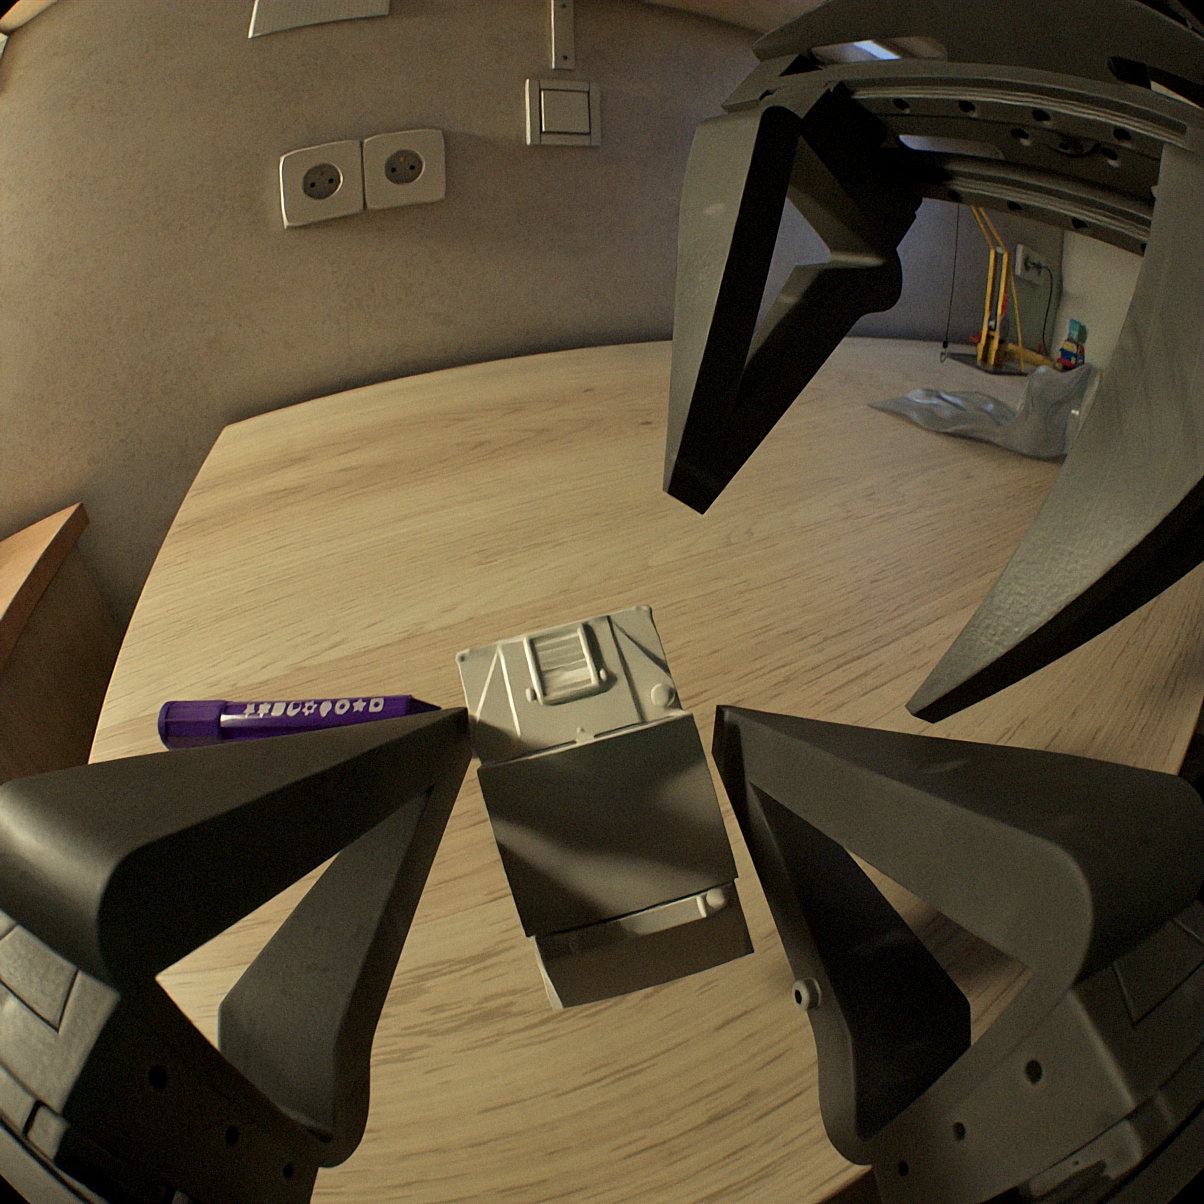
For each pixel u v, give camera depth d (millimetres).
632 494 290
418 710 155
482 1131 73
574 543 251
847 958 52
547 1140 72
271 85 299
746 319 86
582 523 266
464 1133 72
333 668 187
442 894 121
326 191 401
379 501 295
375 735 66
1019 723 153
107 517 458
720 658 189
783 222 624
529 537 256
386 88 358
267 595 225
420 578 232
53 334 320
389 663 189
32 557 321
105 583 491
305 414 461
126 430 427
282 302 449
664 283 618
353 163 388
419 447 360
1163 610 196
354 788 54
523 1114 77
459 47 355
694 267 85
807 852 67
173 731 141
